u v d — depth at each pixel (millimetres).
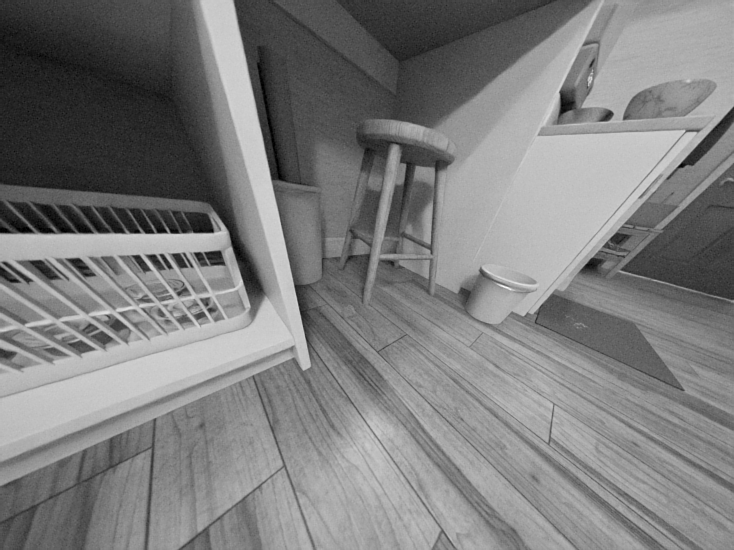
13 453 140
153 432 223
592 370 478
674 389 470
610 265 2215
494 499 226
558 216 526
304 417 266
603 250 1681
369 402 302
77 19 180
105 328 169
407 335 468
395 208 842
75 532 159
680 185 1738
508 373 415
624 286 1491
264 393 285
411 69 597
